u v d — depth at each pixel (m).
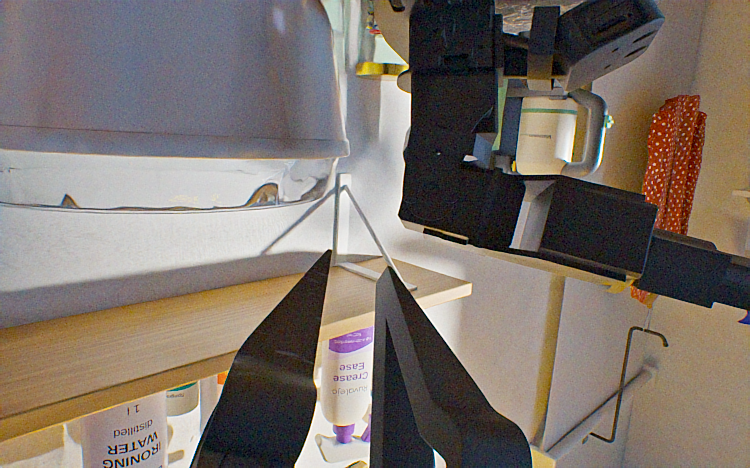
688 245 0.227
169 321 0.534
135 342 0.479
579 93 0.901
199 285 0.637
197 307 0.579
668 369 2.016
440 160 0.244
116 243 0.557
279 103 0.265
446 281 0.741
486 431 0.114
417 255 0.935
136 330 0.507
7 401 0.370
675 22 1.577
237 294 0.631
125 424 0.470
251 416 0.096
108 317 0.535
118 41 0.223
